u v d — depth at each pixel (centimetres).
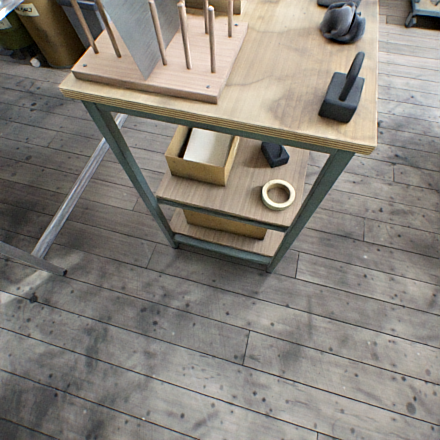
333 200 134.3
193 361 101.7
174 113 40.9
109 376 99.5
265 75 43.4
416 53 189.8
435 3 194.8
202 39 45.5
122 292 113.8
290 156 87.7
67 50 174.2
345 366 100.7
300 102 40.5
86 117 162.3
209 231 109.2
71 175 142.3
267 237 107.9
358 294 113.2
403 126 157.4
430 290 113.6
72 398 96.4
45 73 182.1
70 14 152.0
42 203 134.3
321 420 93.3
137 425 92.7
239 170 85.2
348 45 47.1
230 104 40.4
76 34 173.7
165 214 131.0
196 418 93.6
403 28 204.3
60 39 167.5
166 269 118.3
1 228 128.1
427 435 91.3
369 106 40.0
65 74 181.5
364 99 40.7
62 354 102.9
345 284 114.9
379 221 128.7
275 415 93.9
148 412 94.4
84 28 40.1
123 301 112.1
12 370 100.5
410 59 186.7
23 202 134.6
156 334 106.1
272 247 105.9
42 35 163.0
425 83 174.9
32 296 113.1
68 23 165.8
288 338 105.3
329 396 96.5
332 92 36.8
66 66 181.9
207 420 93.3
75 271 118.1
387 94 170.2
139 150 150.0
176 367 100.8
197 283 115.4
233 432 91.7
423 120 159.5
